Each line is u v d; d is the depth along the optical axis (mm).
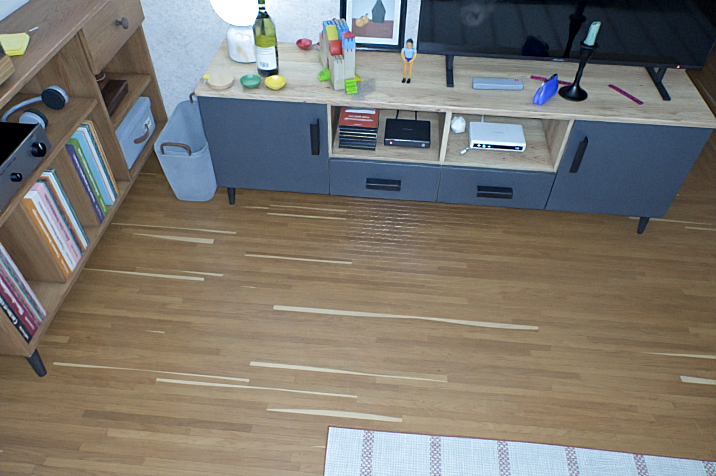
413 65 1959
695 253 2095
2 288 1449
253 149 1971
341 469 1495
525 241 2123
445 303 1905
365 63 1962
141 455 1516
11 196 1456
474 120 2150
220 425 1580
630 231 2173
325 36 1803
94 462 1500
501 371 1721
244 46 1899
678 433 1589
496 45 1843
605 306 1909
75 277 1762
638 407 1644
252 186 2099
